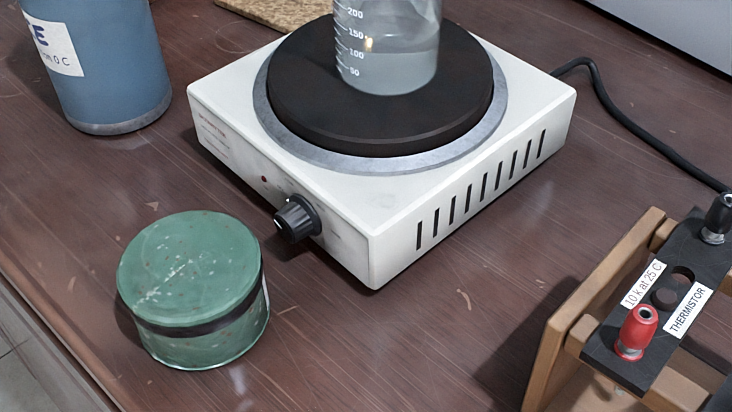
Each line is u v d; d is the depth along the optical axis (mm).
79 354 441
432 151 446
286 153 455
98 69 521
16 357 1458
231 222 430
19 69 630
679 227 358
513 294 459
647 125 567
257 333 433
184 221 433
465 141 453
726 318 444
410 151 444
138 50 531
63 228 503
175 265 410
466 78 475
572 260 477
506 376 420
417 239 443
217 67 628
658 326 319
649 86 600
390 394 413
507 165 478
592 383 407
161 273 407
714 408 293
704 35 597
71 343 445
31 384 1416
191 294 396
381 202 425
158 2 701
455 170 442
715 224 340
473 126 464
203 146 559
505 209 509
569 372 394
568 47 640
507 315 448
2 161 551
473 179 453
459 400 410
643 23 638
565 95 491
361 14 421
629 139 557
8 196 525
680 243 351
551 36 652
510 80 502
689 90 596
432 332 441
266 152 459
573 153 547
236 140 482
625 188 521
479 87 469
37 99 601
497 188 486
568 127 567
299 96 465
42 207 517
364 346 435
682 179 526
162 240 423
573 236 491
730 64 591
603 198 515
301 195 449
